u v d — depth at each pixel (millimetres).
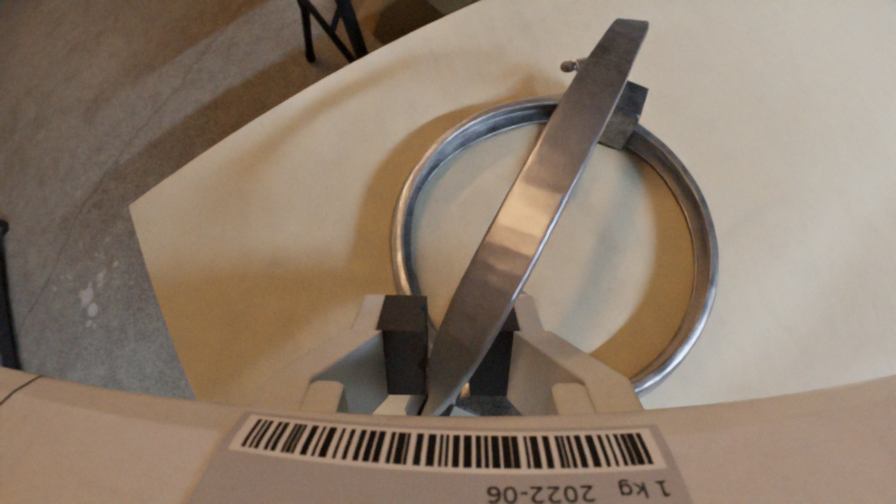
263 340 135
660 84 155
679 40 161
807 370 118
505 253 63
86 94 1226
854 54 157
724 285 130
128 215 1049
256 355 134
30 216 1090
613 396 61
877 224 131
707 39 161
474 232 141
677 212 138
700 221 134
